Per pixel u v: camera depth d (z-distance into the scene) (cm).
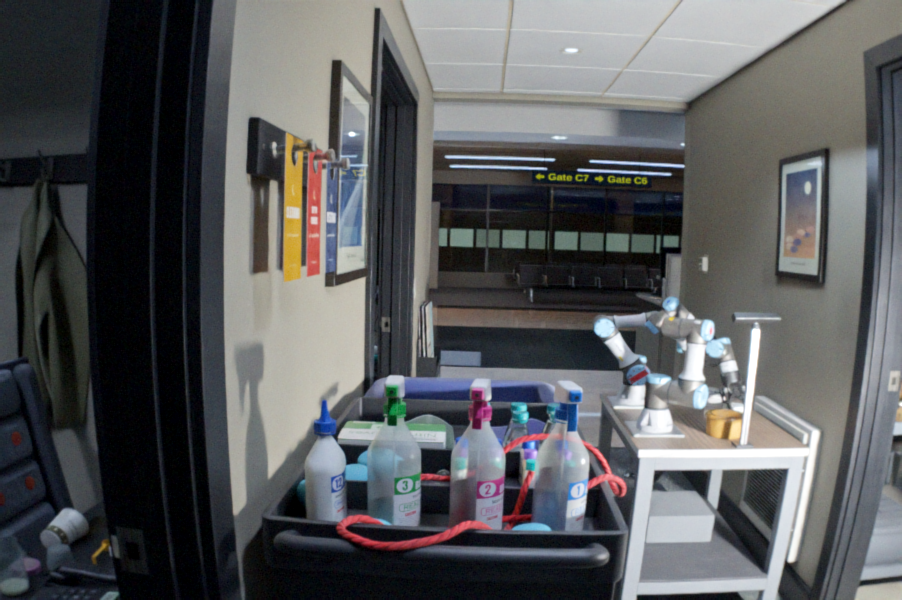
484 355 797.4
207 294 77.5
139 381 74.9
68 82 181.7
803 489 226.2
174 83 72.0
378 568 91.2
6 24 180.5
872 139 190.1
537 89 389.4
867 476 196.9
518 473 130.3
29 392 165.1
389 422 95.3
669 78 341.0
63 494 170.0
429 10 250.5
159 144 72.9
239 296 93.5
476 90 398.6
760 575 214.2
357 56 167.9
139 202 72.5
